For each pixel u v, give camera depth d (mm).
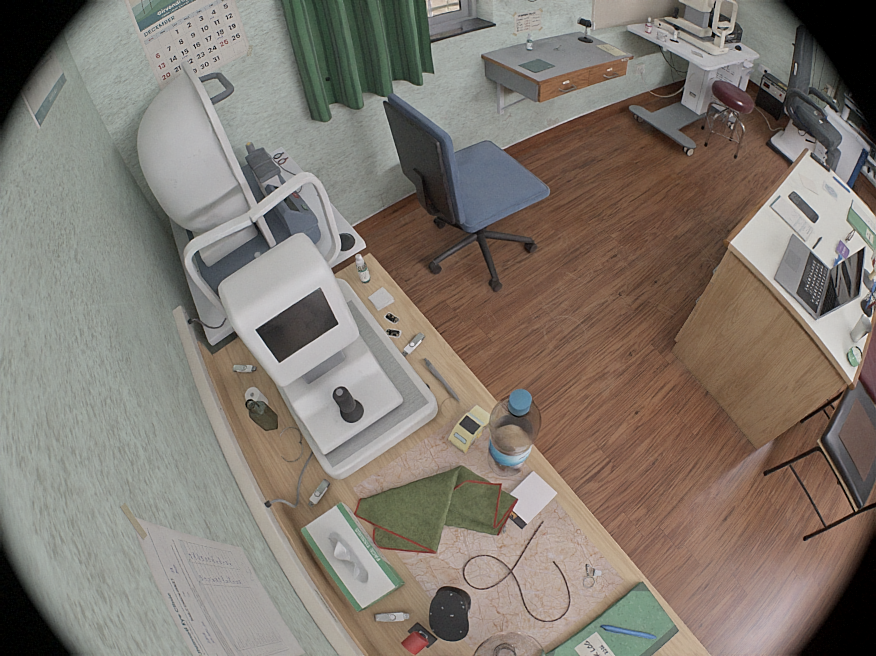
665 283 2051
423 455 968
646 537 1466
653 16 2314
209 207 1014
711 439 1625
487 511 877
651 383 1794
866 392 1106
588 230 2259
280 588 664
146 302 885
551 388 1833
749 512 1425
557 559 822
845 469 986
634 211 2316
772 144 2654
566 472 1647
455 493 911
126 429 497
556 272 2132
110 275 708
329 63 1465
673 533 1453
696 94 2599
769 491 1449
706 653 636
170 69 1098
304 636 593
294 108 1564
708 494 1507
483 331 2000
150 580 336
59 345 403
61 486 280
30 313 349
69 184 611
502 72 1867
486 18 1760
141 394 614
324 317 759
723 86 2247
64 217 548
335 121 1731
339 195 2053
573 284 2089
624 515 1527
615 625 712
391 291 1202
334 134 1779
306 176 850
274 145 1636
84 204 677
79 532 269
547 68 1750
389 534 880
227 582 502
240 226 793
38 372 327
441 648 745
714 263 2093
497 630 755
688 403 1724
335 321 781
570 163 2556
